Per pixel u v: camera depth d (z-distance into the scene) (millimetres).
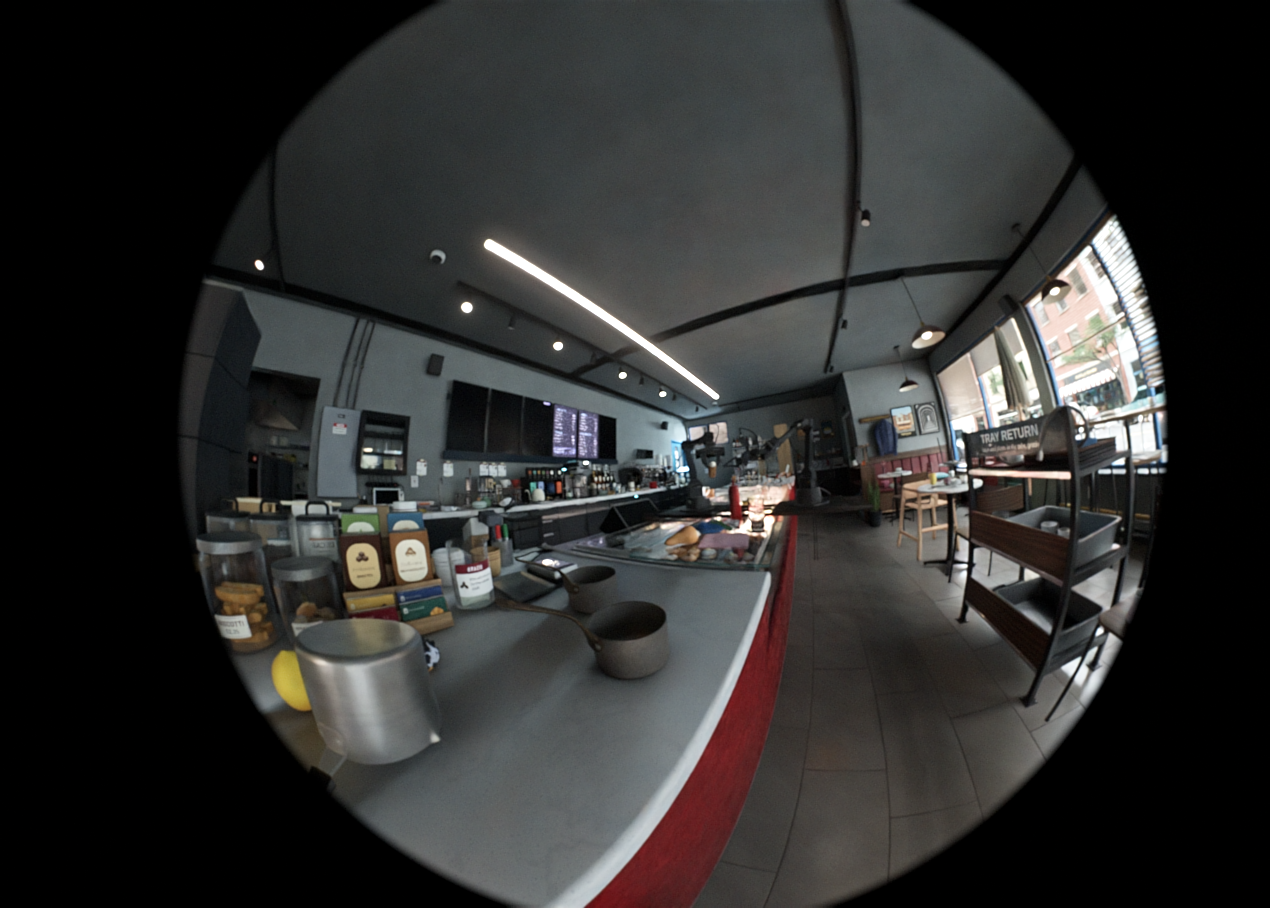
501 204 972
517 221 1130
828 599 1538
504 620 350
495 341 2411
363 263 823
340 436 1107
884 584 1467
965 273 1295
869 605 1280
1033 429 379
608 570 510
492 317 2007
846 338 2986
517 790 63
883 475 3144
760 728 419
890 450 3613
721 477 7118
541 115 540
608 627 319
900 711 430
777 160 877
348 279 842
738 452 6945
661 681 230
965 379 2398
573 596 415
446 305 1642
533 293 1844
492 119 468
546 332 2466
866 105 399
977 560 1120
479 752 88
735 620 358
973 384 2191
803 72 344
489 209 974
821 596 1612
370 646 83
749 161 908
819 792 253
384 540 294
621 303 2198
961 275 1343
